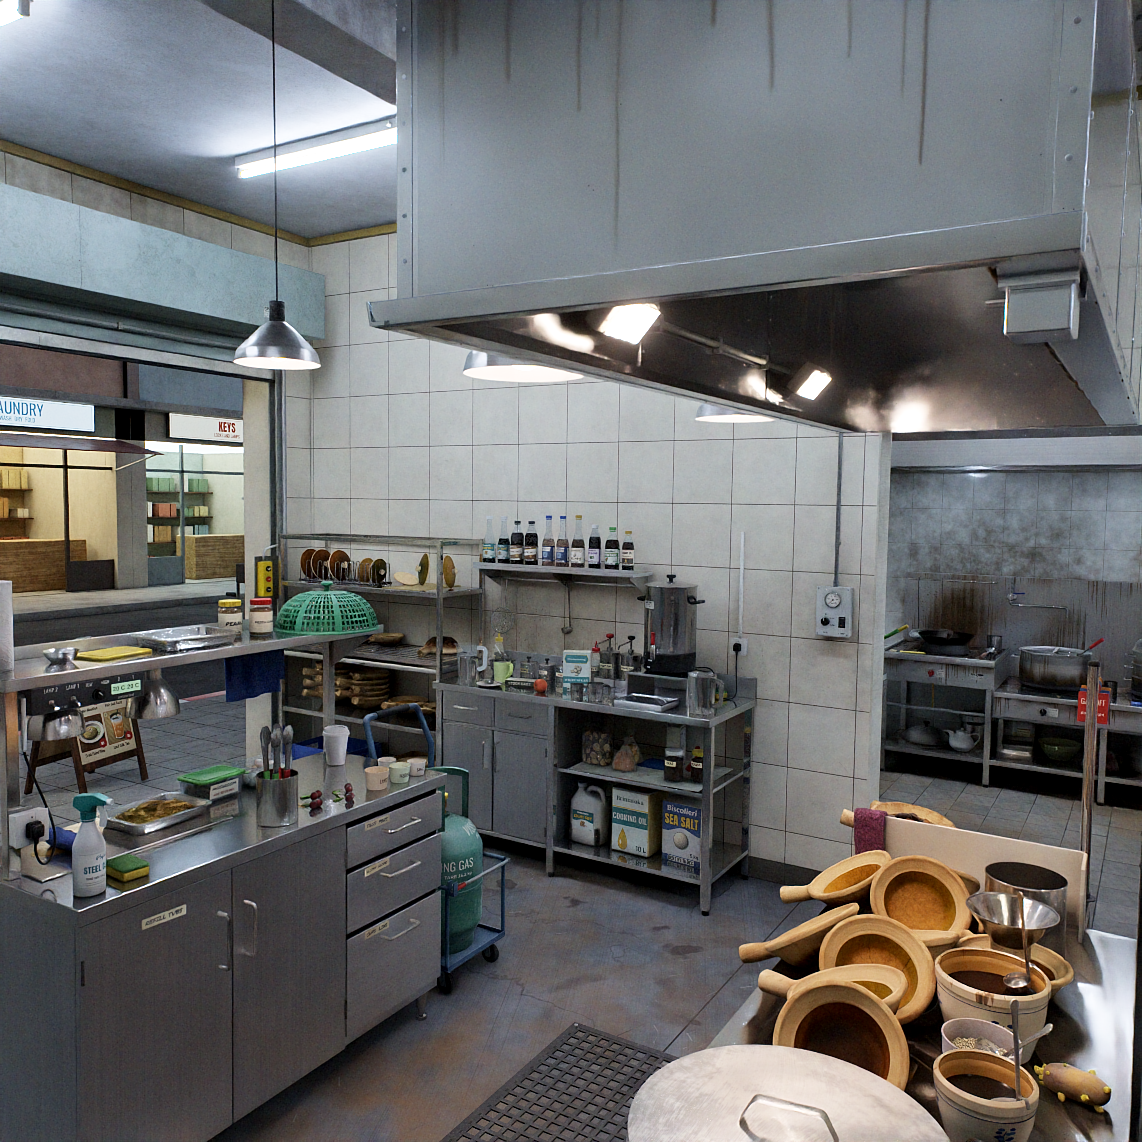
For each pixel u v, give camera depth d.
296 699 5.973
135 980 2.311
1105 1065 1.819
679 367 2.024
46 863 2.347
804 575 4.393
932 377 2.926
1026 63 0.887
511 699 4.599
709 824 4.132
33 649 2.594
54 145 4.393
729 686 4.591
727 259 1.014
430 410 5.467
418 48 1.245
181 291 4.756
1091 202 0.946
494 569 5.206
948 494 6.793
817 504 4.345
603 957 3.779
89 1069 2.223
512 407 5.176
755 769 4.566
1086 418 2.722
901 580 6.989
